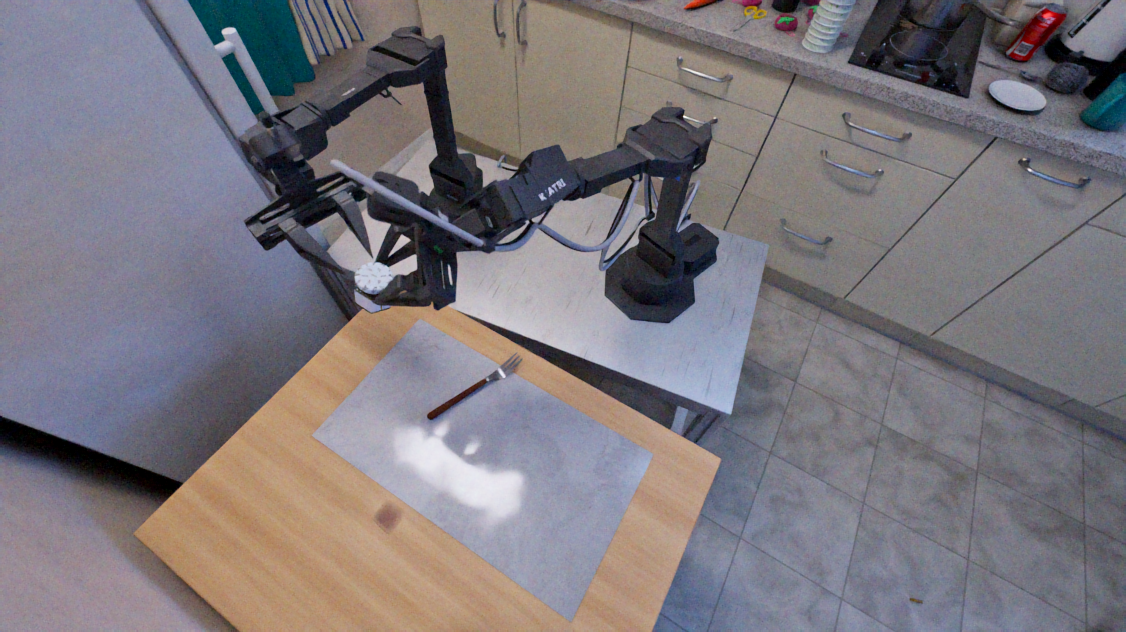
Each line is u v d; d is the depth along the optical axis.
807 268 1.743
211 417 1.062
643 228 0.958
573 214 1.205
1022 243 1.309
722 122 1.508
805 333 1.853
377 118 1.915
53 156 0.638
